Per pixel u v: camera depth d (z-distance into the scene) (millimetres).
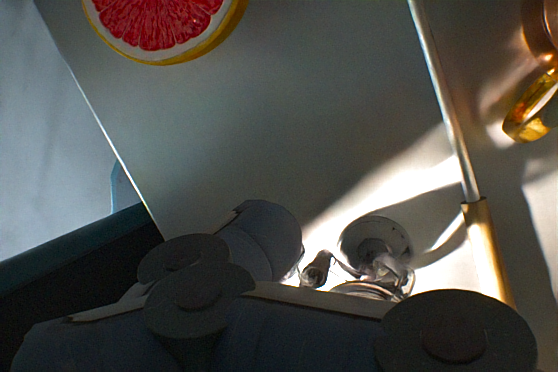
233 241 84
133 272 800
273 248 86
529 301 305
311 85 315
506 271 295
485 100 289
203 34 269
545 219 293
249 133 333
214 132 339
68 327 57
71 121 1376
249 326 52
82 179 1403
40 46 1357
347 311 51
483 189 299
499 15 278
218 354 52
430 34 283
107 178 1379
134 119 354
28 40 1364
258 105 327
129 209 917
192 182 351
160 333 53
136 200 1084
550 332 305
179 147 348
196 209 354
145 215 929
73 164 1402
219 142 339
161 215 363
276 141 329
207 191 349
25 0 1342
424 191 309
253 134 332
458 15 284
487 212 288
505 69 283
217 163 343
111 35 283
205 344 52
